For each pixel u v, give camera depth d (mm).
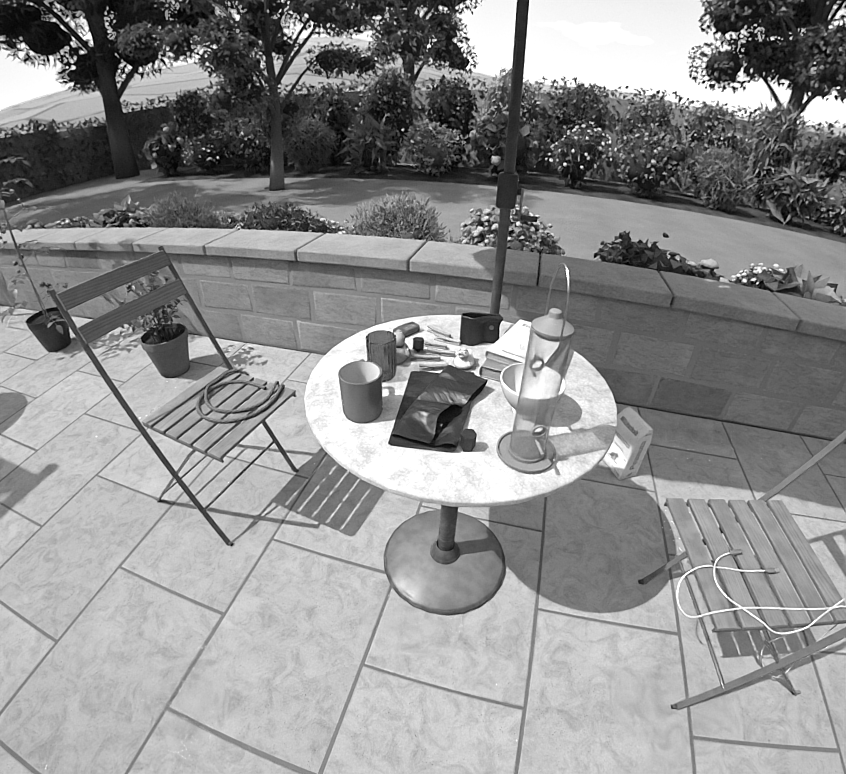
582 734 921
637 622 1167
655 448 1815
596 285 1780
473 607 1219
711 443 1838
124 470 1654
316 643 1130
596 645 1117
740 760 820
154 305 1281
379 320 2226
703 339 1786
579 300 1868
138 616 1148
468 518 1485
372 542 1427
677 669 1037
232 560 1342
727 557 852
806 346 1641
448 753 899
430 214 2643
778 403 1829
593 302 1854
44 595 1160
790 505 1509
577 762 867
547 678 1047
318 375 970
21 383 2179
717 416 1971
